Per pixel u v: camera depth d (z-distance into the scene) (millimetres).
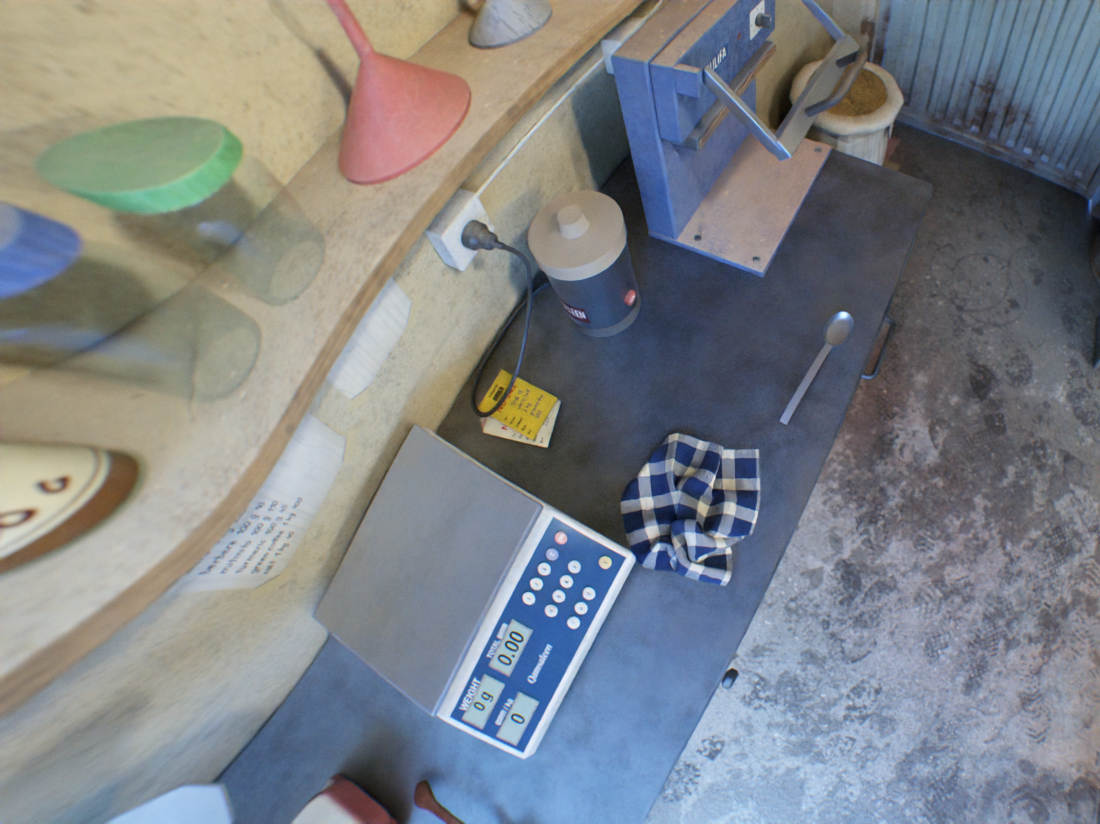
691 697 648
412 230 404
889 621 1441
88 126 325
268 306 368
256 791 587
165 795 389
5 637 269
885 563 1516
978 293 1900
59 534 280
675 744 617
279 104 399
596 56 844
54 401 334
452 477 676
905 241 955
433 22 520
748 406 830
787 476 783
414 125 412
